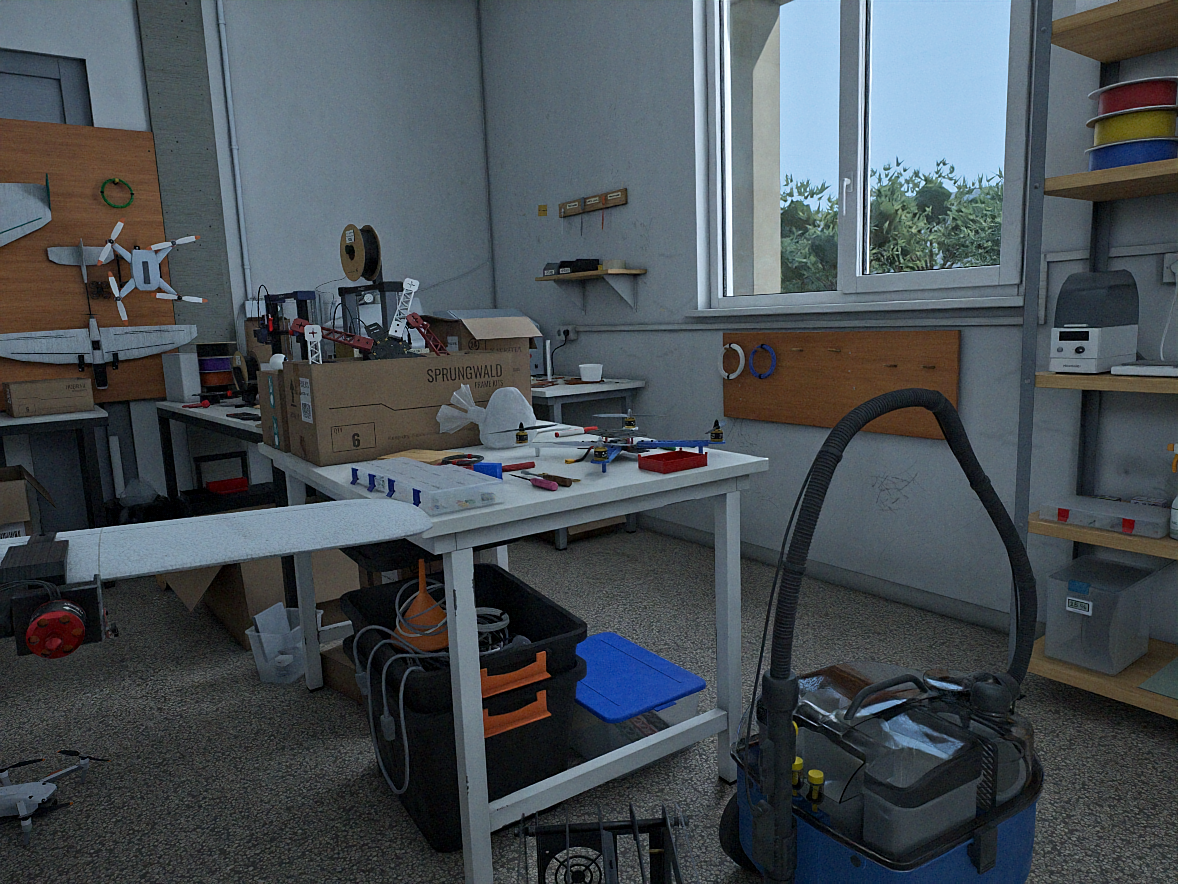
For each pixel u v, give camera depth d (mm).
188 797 1843
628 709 1823
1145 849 1548
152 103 3712
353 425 1856
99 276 3647
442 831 1596
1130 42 1963
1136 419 2207
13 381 3425
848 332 2876
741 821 1477
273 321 3571
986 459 2561
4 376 3475
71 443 3731
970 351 2560
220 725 2174
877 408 1274
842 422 1260
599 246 4032
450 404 1989
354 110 4300
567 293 4130
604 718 1792
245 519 797
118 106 3658
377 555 1862
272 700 2308
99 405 3783
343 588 2802
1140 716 2038
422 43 4489
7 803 1759
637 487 1520
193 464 3972
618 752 1633
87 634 603
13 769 1992
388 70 4389
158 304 3801
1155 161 1752
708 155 3467
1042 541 2451
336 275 4332
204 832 1712
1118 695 1944
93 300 3642
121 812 1795
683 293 3586
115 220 3662
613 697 1883
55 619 562
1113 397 2246
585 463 1743
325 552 2784
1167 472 2163
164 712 2261
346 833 1690
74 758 2033
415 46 4466
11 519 3127
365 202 4386
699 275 3507
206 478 4015
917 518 2784
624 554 3587
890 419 2782
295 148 4139
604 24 3794
